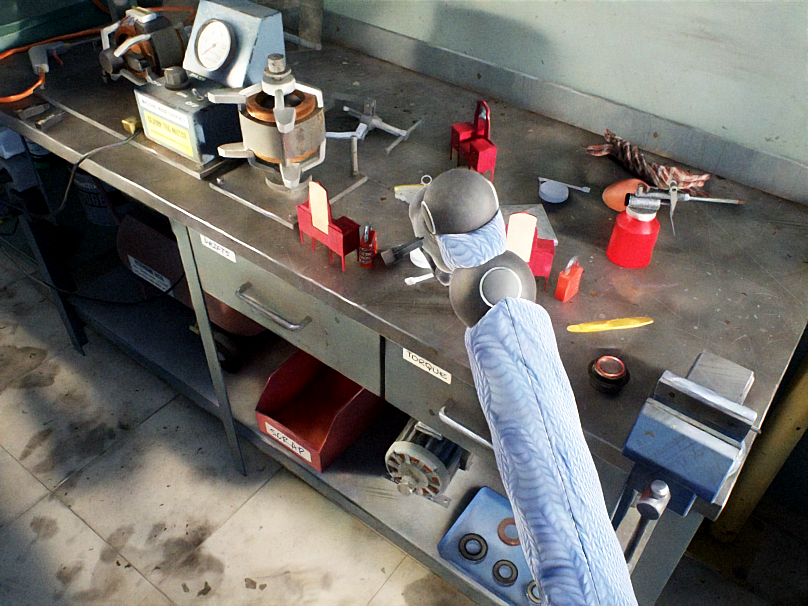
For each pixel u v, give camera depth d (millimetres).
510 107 1468
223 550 1625
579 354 939
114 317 1923
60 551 1611
